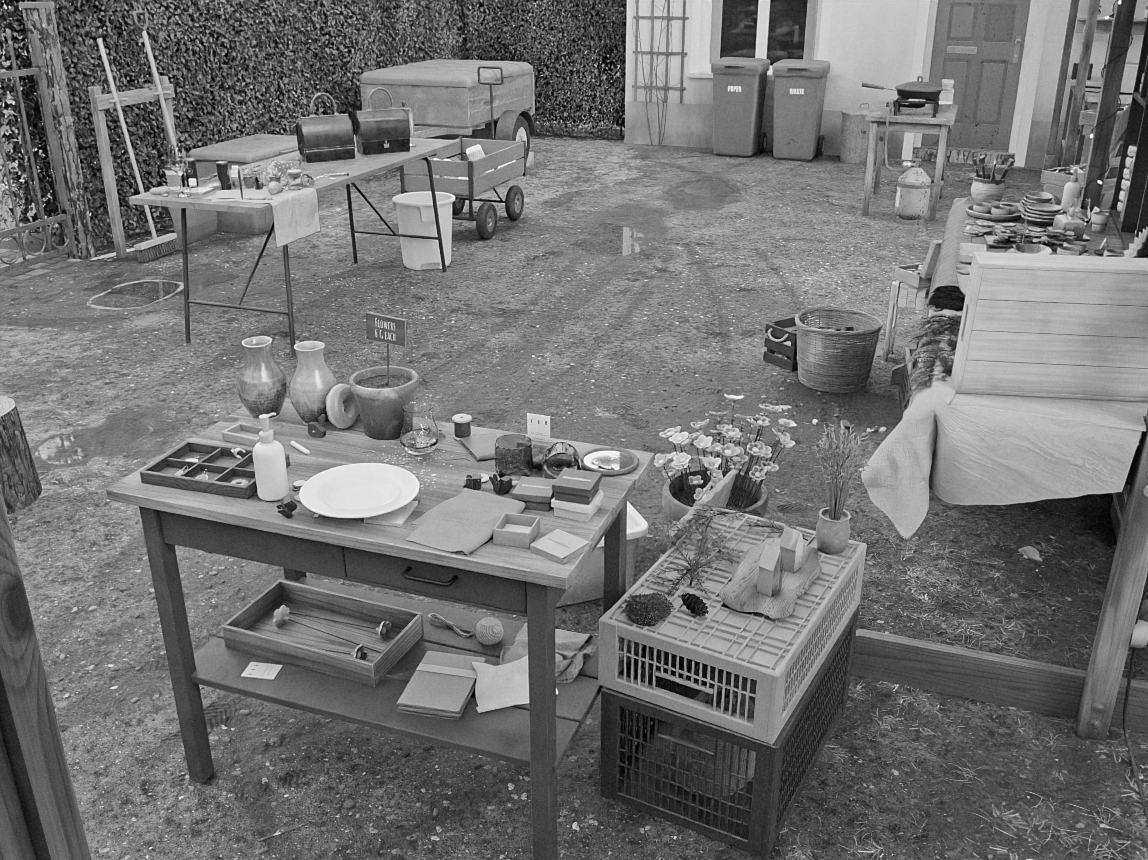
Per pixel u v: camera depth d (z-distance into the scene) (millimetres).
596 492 2089
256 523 2079
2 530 631
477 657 2413
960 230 3972
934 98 7821
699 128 10835
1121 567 2446
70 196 6663
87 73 6753
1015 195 8737
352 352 5225
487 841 2331
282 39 8577
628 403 4629
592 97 11162
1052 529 3608
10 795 664
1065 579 3316
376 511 2021
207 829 2359
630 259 6837
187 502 2133
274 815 2400
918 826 2370
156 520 2216
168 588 2281
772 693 2120
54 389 4778
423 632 2535
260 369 2455
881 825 2373
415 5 10435
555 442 2340
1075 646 2991
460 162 7017
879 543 3523
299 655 2405
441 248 6441
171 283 6339
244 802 2436
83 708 2740
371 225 7708
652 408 4578
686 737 2434
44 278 6447
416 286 6274
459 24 11334
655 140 11034
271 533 2132
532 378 4903
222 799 2445
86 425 4408
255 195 4896
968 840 2331
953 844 2320
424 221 6397
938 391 2458
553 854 2217
